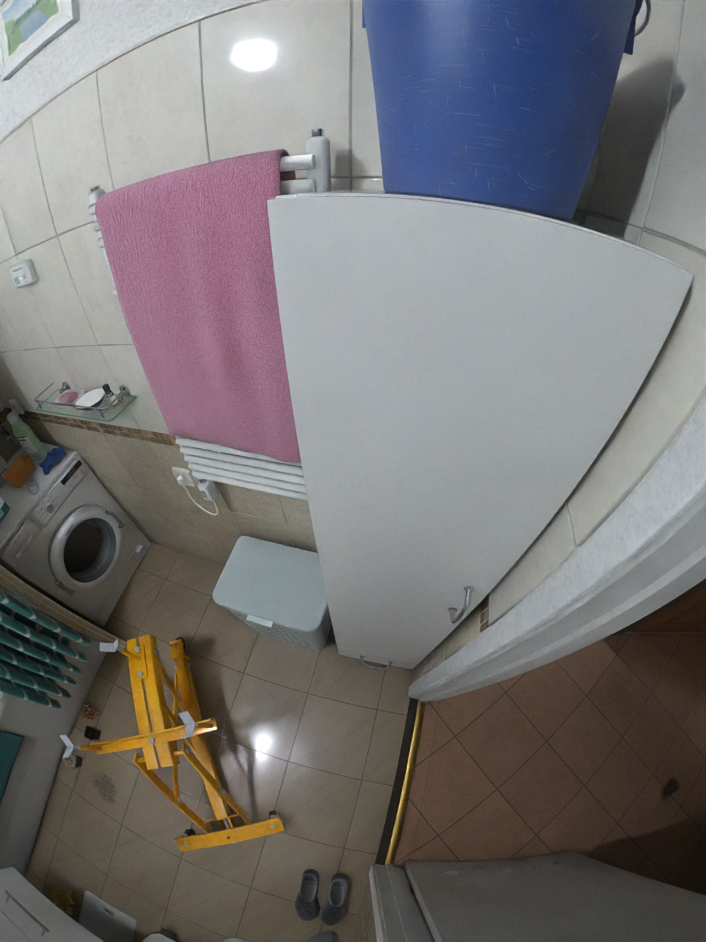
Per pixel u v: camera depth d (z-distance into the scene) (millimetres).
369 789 1040
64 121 298
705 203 131
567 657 1397
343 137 355
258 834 820
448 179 208
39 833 574
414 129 189
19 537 946
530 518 406
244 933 495
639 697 1177
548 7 66
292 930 536
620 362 230
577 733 1122
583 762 1016
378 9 112
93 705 1158
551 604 364
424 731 1214
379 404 331
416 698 1309
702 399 179
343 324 275
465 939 277
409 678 1388
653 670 1260
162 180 359
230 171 344
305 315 275
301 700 1312
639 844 618
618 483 283
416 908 473
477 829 879
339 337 285
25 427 1070
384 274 234
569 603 328
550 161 174
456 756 1126
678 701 1099
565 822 825
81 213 470
